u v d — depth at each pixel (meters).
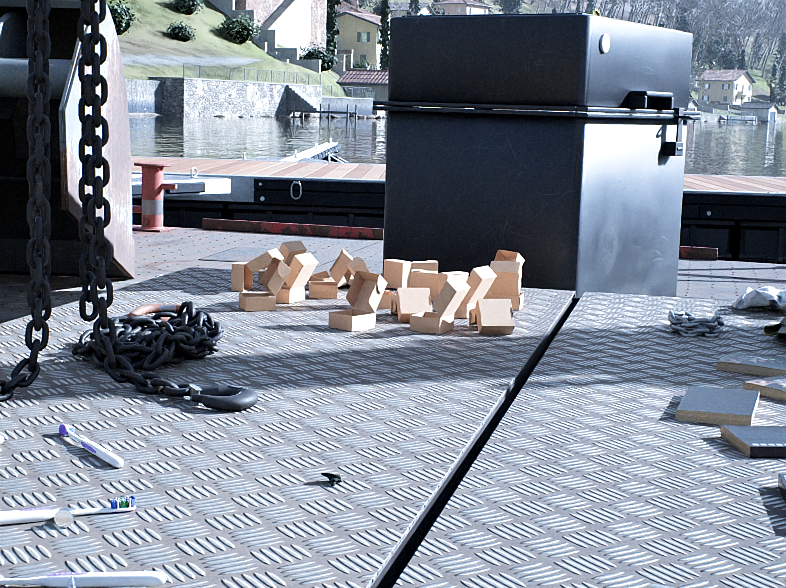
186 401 1.842
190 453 1.572
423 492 1.442
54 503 1.363
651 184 3.599
